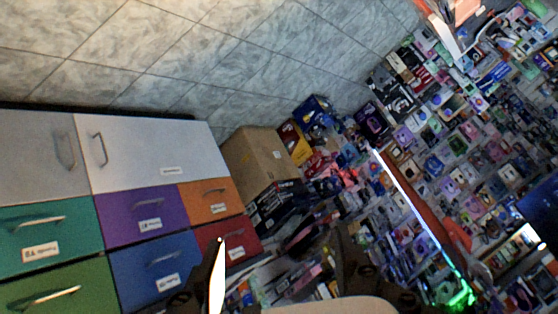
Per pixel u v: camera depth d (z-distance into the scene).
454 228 3.926
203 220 1.602
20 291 0.965
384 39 3.107
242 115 2.529
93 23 1.341
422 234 4.031
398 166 4.634
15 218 1.068
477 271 3.696
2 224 1.034
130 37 1.486
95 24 1.349
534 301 3.428
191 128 1.967
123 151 1.524
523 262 3.933
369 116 4.028
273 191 2.415
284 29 2.107
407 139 4.119
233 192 1.878
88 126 1.475
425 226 4.030
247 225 1.792
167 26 1.564
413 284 3.299
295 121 3.147
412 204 4.157
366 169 4.345
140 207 1.407
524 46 3.531
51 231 1.117
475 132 4.602
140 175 1.507
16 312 0.931
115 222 1.291
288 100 2.807
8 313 0.918
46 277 1.029
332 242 3.030
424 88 3.330
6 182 1.113
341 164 3.677
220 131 2.500
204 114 2.227
